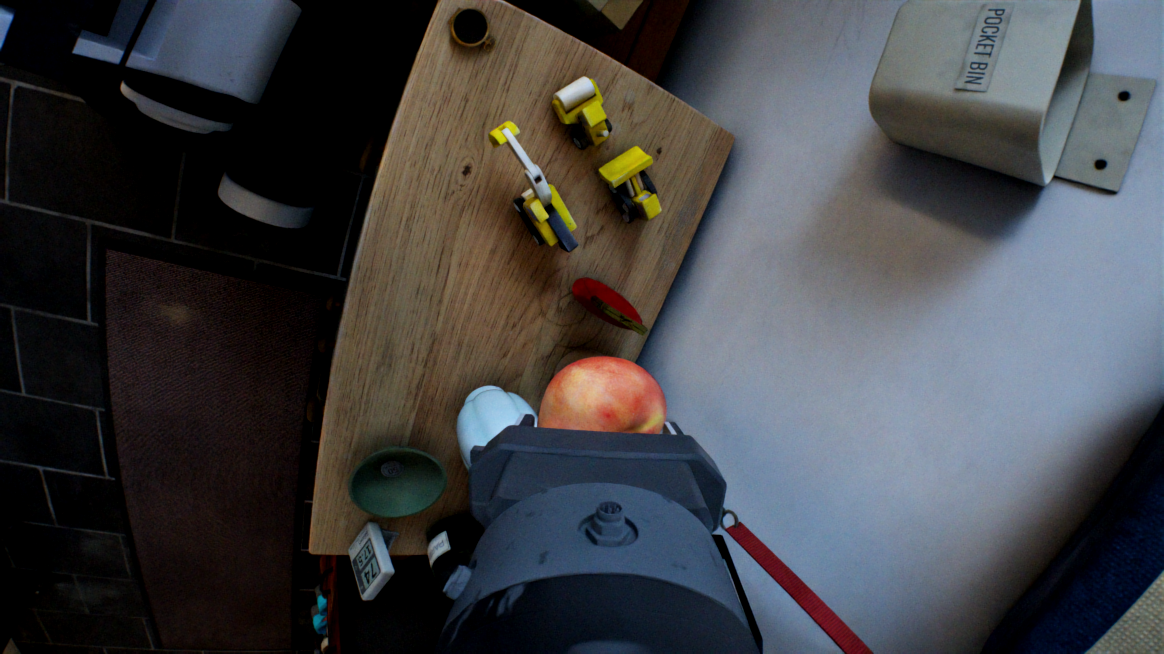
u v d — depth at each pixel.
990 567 0.214
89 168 0.634
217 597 1.169
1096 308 0.193
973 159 0.253
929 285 0.299
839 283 0.371
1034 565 0.191
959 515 0.242
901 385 0.305
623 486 0.125
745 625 0.087
